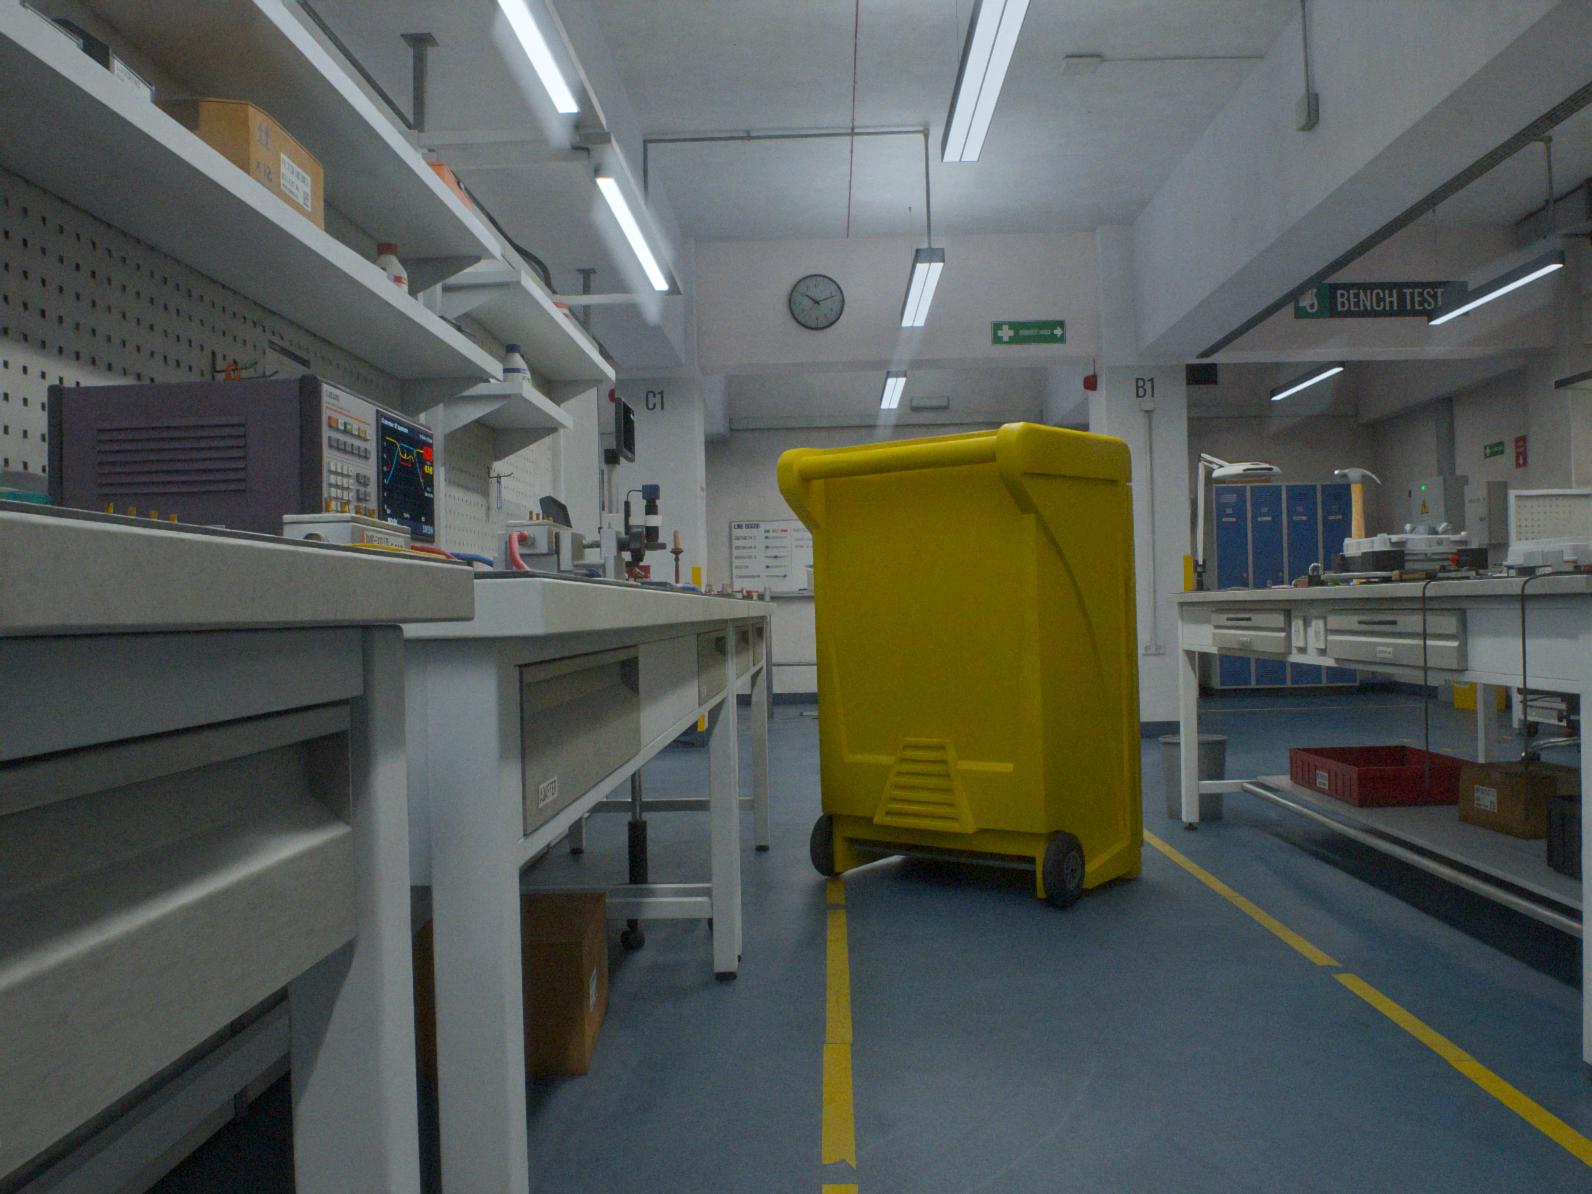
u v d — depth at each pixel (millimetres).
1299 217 5189
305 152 1887
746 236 8142
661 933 3399
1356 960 2955
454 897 899
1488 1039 2385
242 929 512
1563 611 2232
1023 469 3434
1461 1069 2237
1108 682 3821
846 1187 1861
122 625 360
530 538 1596
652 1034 2576
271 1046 2008
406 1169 672
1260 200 5650
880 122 6257
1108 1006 2681
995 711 3652
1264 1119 2059
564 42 2540
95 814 447
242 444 1431
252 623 443
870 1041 2505
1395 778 3933
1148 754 7144
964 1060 2384
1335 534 11099
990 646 3657
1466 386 9531
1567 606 2219
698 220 7781
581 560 1715
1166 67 5645
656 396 8130
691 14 5059
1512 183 7265
